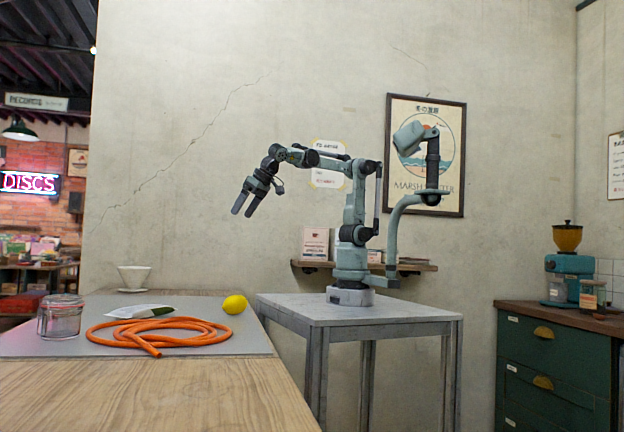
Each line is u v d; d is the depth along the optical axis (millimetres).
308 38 1853
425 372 1918
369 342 1480
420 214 1924
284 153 1052
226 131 1759
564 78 2147
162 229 1689
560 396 1616
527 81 2097
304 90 1840
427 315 1081
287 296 1323
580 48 2147
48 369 647
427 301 1933
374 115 1909
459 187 1979
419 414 1904
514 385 1870
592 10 2089
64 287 7028
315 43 1859
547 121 2114
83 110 5471
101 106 1656
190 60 1737
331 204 1848
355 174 1232
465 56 2024
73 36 3986
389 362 1881
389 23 1942
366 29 1915
